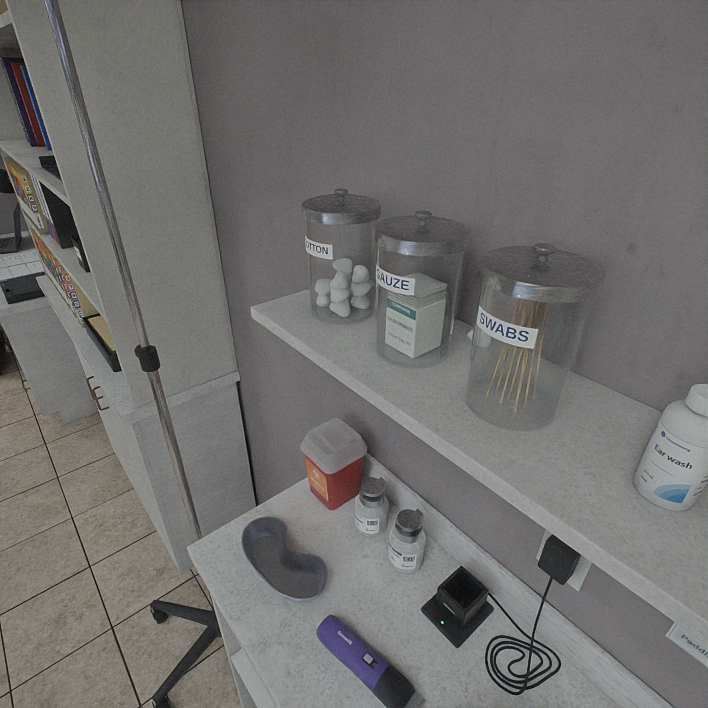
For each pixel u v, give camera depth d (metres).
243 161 1.017
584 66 0.443
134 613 1.690
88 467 2.312
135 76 0.994
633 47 0.408
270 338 1.221
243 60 0.886
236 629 0.759
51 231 1.692
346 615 0.779
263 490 1.734
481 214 0.588
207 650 1.582
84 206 1.032
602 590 0.639
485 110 0.537
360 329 0.650
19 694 1.467
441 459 0.823
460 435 0.460
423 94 0.595
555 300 0.384
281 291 1.083
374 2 0.606
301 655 0.725
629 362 0.505
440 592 0.756
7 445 2.446
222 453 1.600
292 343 0.640
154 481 1.464
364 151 0.714
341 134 0.741
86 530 1.994
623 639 0.640
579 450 0.442
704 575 0.332
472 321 0.659
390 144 0.668
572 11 0.435
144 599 1.734
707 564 0.340
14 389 2.878
